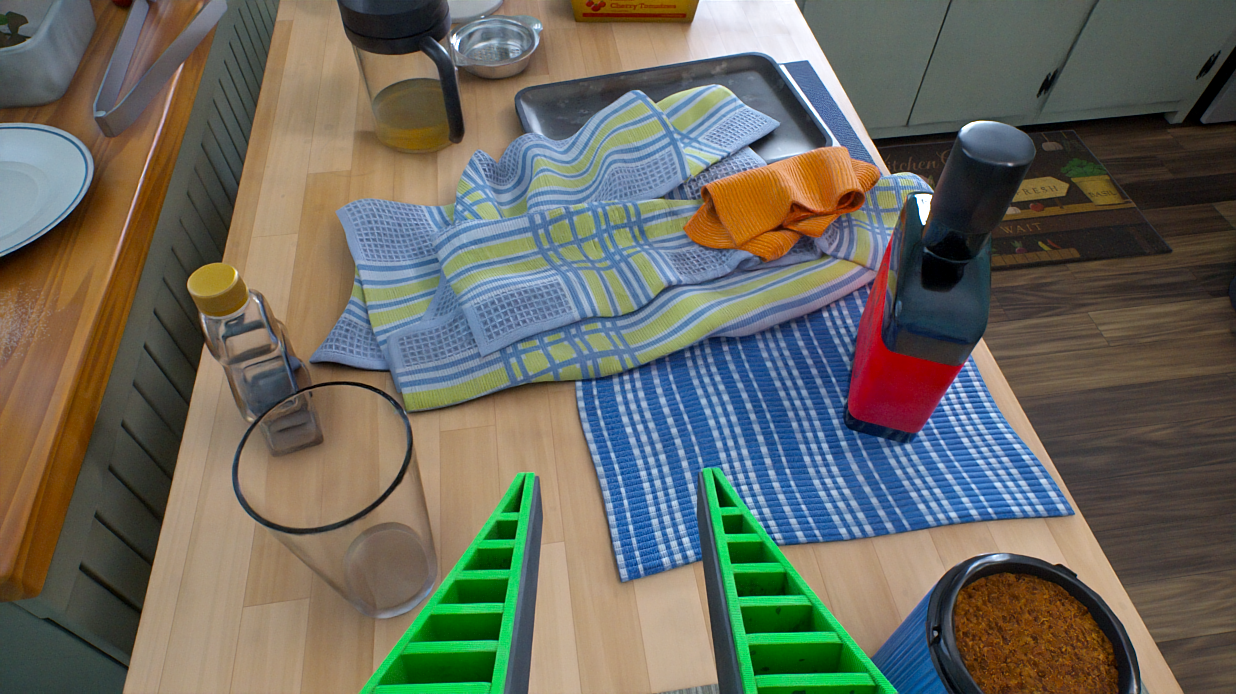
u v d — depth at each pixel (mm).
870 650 496
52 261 654
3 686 656
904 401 539
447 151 798
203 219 906
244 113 1081
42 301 627
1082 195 2116
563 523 547
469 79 877
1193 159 2230
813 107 848
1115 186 2140
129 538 678
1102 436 1656
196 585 517
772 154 774
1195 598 1444
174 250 825
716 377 623
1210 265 1971
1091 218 2059
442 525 545
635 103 739
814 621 144
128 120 765
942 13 1908
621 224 678
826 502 556
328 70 884
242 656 490
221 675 483
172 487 561
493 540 161
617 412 601
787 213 671
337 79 873
